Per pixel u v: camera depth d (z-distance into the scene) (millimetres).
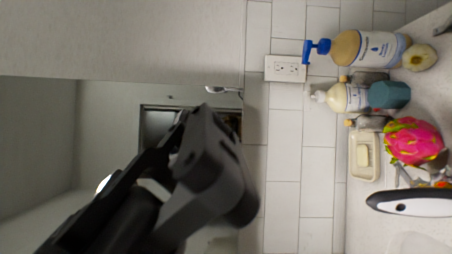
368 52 405
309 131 586
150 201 67
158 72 568
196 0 577
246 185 61
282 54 583
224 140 78
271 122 579
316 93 514
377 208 175
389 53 408
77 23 556
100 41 559
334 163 589
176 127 107
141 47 566
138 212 61
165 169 93
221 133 82
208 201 55
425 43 386
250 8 579
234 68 582
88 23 558
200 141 61
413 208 172
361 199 529
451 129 338
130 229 56
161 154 94
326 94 508
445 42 353
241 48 573
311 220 583
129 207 67
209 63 578
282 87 582
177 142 108
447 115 345
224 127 102
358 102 497
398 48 405
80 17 556
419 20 399
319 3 593
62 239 63
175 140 102
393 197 172
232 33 583
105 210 72
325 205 586
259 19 580
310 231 582
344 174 591
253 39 578
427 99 378
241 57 573
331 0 595
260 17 581
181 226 58
